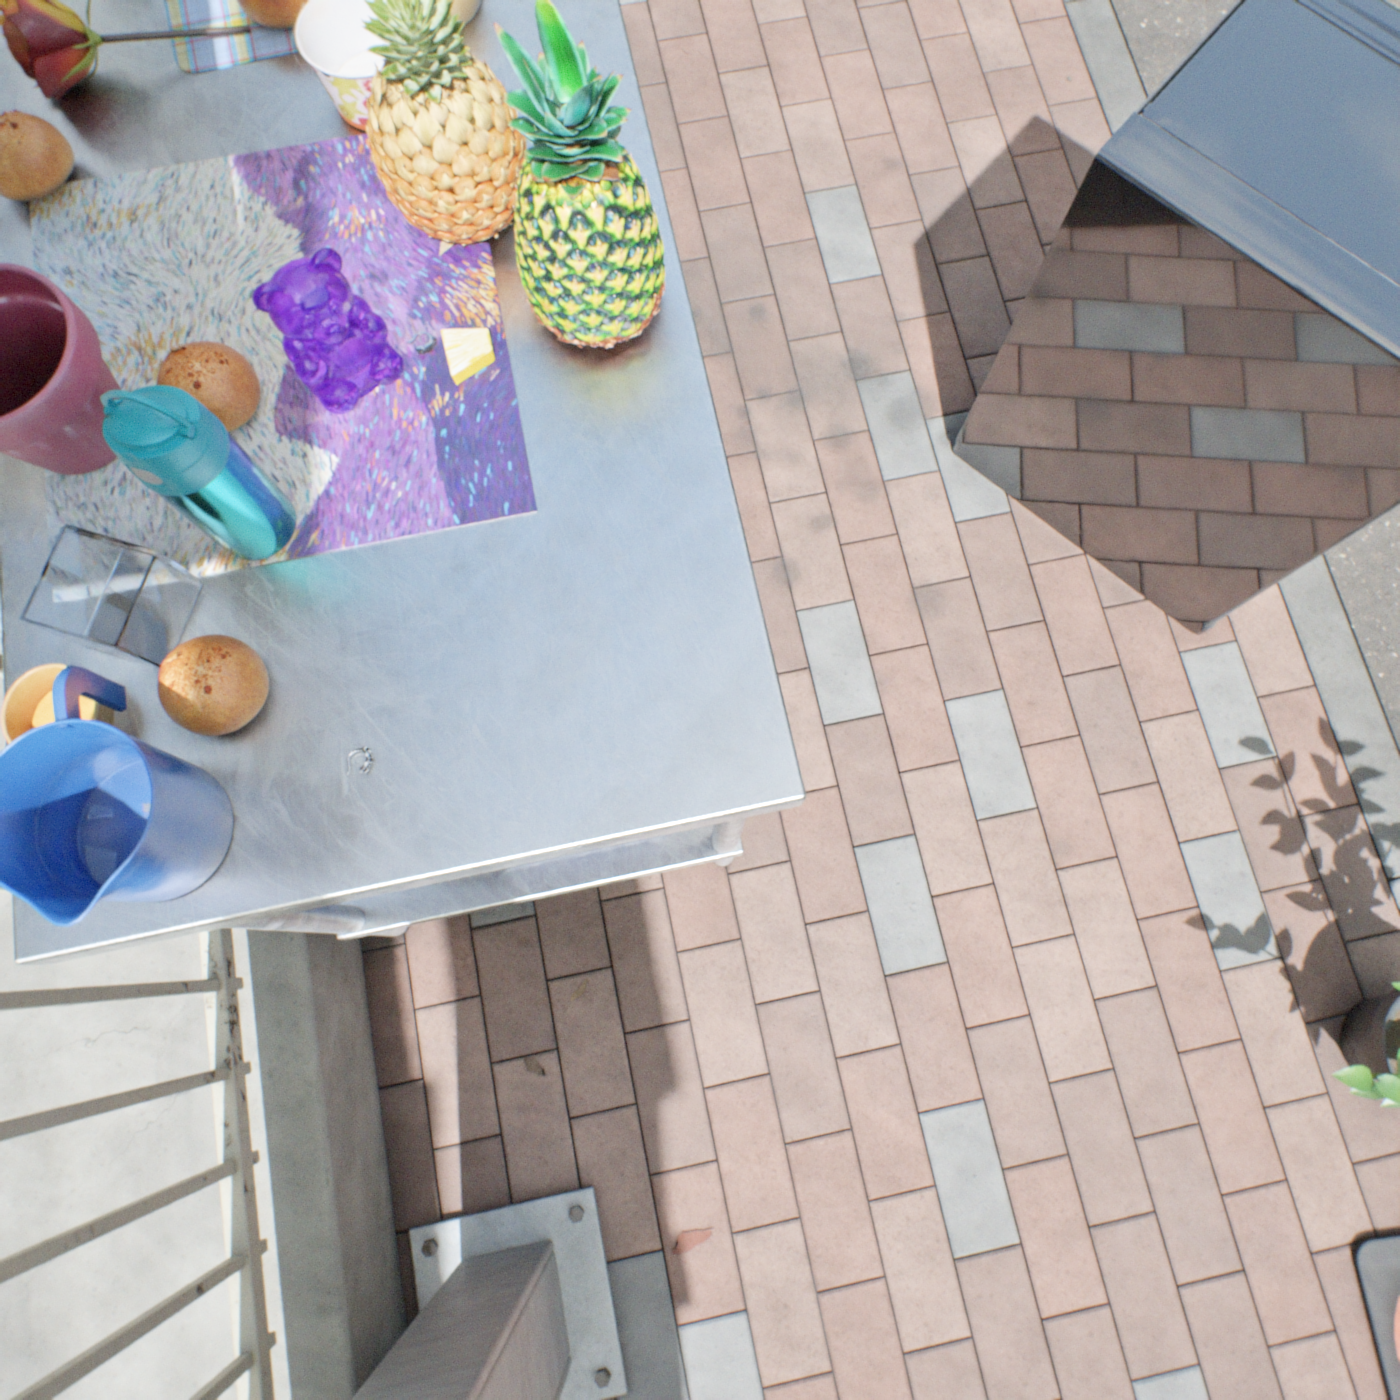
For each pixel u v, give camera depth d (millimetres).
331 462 866
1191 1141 1560
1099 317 1339
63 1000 946
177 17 983
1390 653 1757
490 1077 1575
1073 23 2092
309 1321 1274
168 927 772
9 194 898
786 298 1923
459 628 833
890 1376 1477
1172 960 1627
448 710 816
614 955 1621
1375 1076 1302
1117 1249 1522
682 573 846
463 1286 1347
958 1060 1586
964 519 1816
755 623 836
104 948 774
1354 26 1195
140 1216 997
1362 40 1190
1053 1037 1596
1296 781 1700
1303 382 1197
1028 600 1777
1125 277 1258
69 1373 855
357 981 1563
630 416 882
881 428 1858
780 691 823
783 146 2010
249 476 761
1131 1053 1591
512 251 923
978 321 1914
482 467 866
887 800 1687
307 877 782
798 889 1651
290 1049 1354
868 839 1671
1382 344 1092
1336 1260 1520
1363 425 1185
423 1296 1484
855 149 2008
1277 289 1125
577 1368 1462
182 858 721
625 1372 1475
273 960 1383
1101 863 1664
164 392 698
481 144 813
